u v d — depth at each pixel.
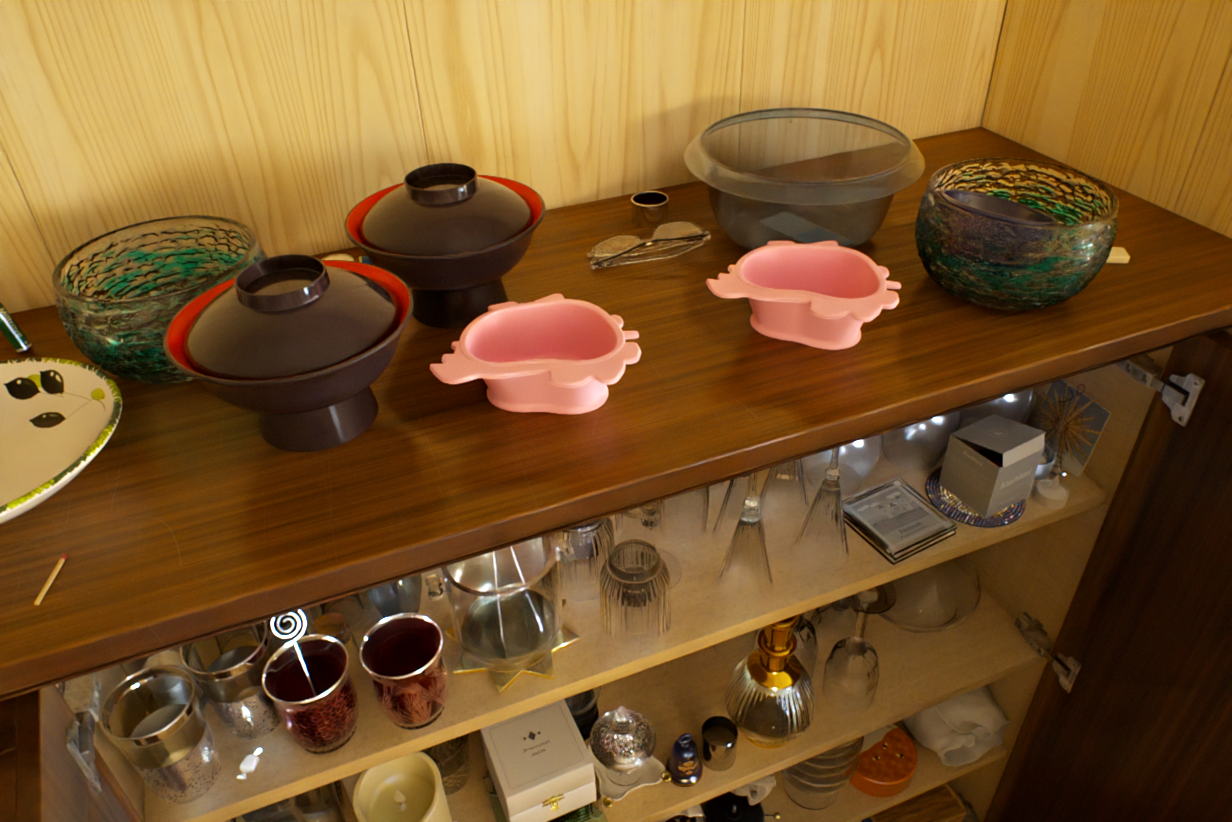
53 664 0.590
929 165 1.198
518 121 1.055
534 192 0.907
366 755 0.868
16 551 0.659
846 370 0.817
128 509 0.693
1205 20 0.982
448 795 1.168
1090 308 0.892
